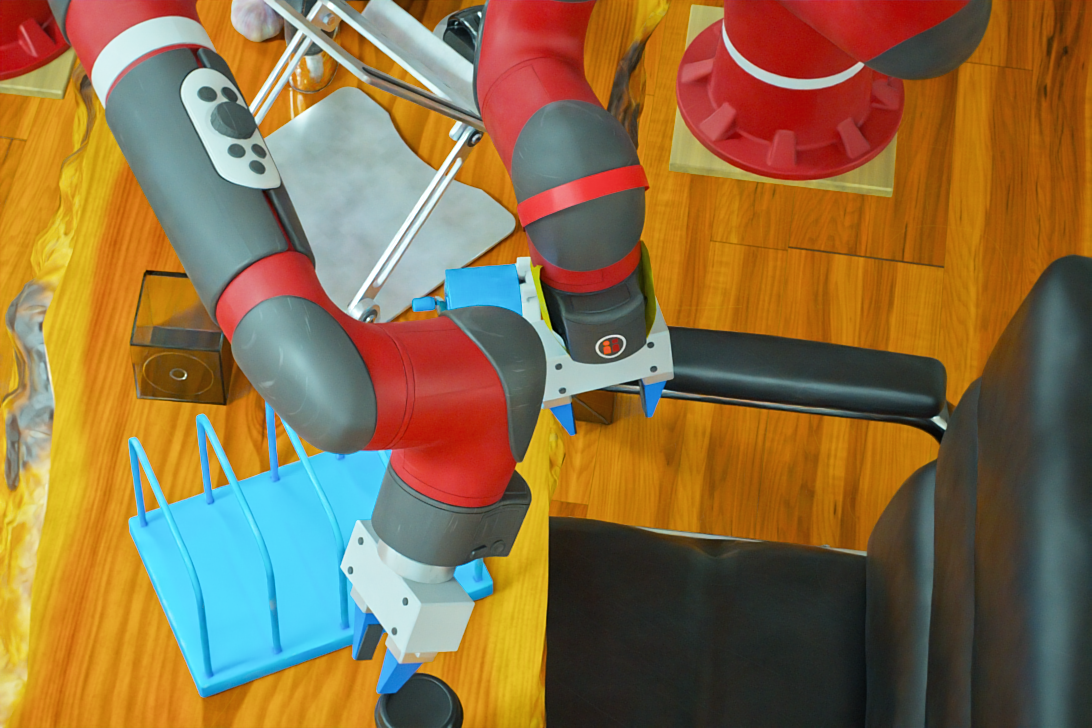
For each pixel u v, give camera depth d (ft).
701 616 8.677
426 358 6.268
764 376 8.465
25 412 8.010
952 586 7.767
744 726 8.402
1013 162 11.998
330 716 7.438
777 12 8.188
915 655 7.993
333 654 7.550
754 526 10.861
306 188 8.481
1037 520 7.127
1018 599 7.075
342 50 7.455
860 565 8.782
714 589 8.749
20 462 7.920
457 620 6.661
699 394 8.537
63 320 8.188
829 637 8.606
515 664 7.548
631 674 8.491
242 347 6.250
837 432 11.135
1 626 7.604
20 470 7.906
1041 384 7.391
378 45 8.084
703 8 8.945
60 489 7.838
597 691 8.443
